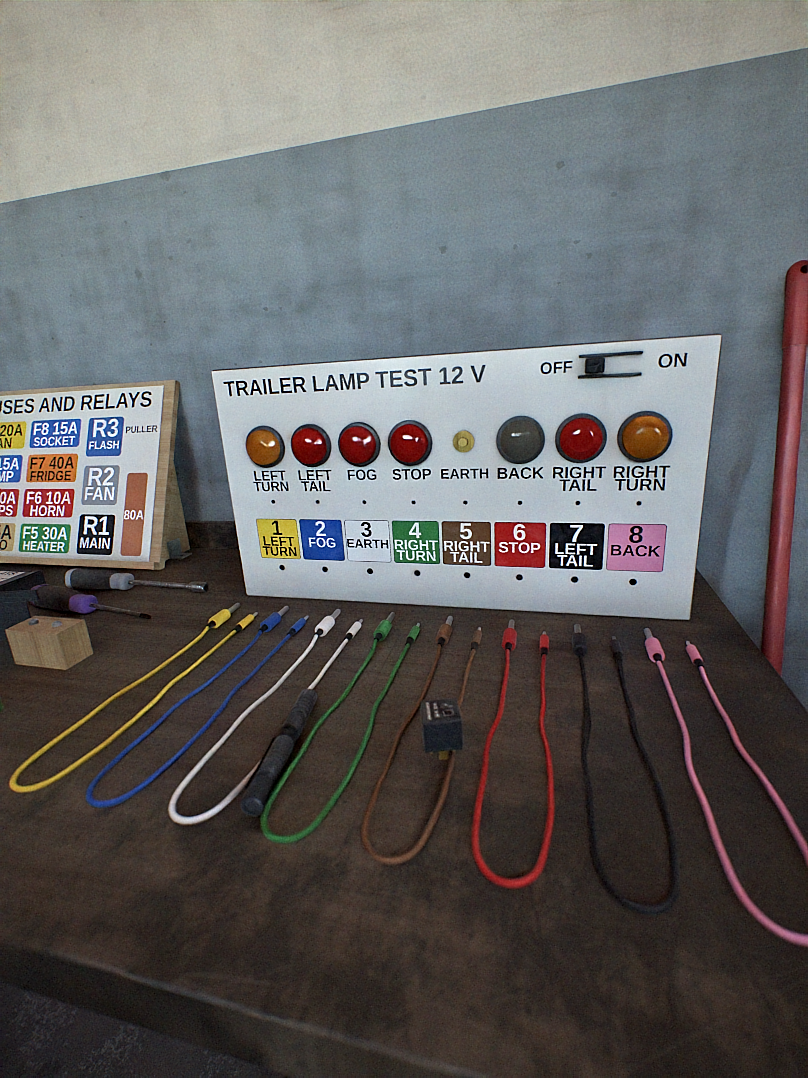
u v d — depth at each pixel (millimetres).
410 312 744
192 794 360
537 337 711
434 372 556
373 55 663
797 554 708
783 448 627
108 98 764
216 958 254
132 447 869
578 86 619
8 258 885
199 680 504
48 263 869
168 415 859
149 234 809
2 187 849
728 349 659
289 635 576
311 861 303
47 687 507
